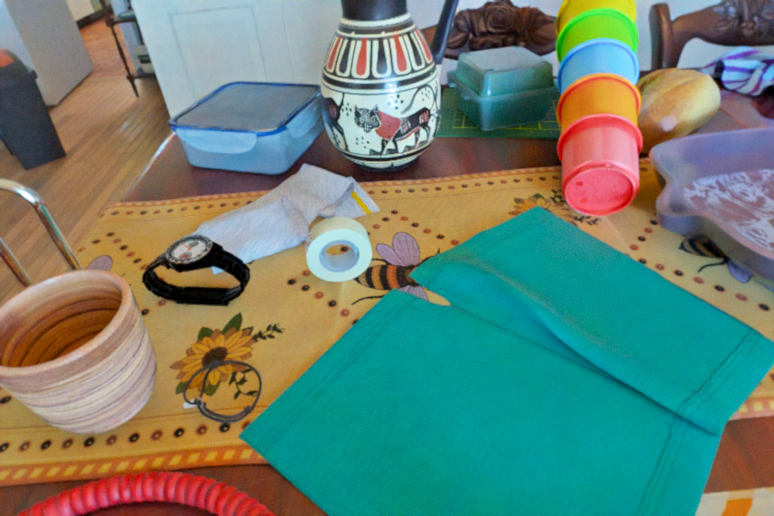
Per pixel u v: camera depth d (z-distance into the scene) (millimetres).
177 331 389
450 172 567
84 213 2029
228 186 573
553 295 392
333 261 422
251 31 1726
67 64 3328
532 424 302
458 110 702
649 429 294
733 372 322
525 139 622
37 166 2420
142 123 2781
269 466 296
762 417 299
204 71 1783
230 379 348
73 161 2442
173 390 343
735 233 359
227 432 314
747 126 618
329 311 397
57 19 3265
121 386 293
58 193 2184
